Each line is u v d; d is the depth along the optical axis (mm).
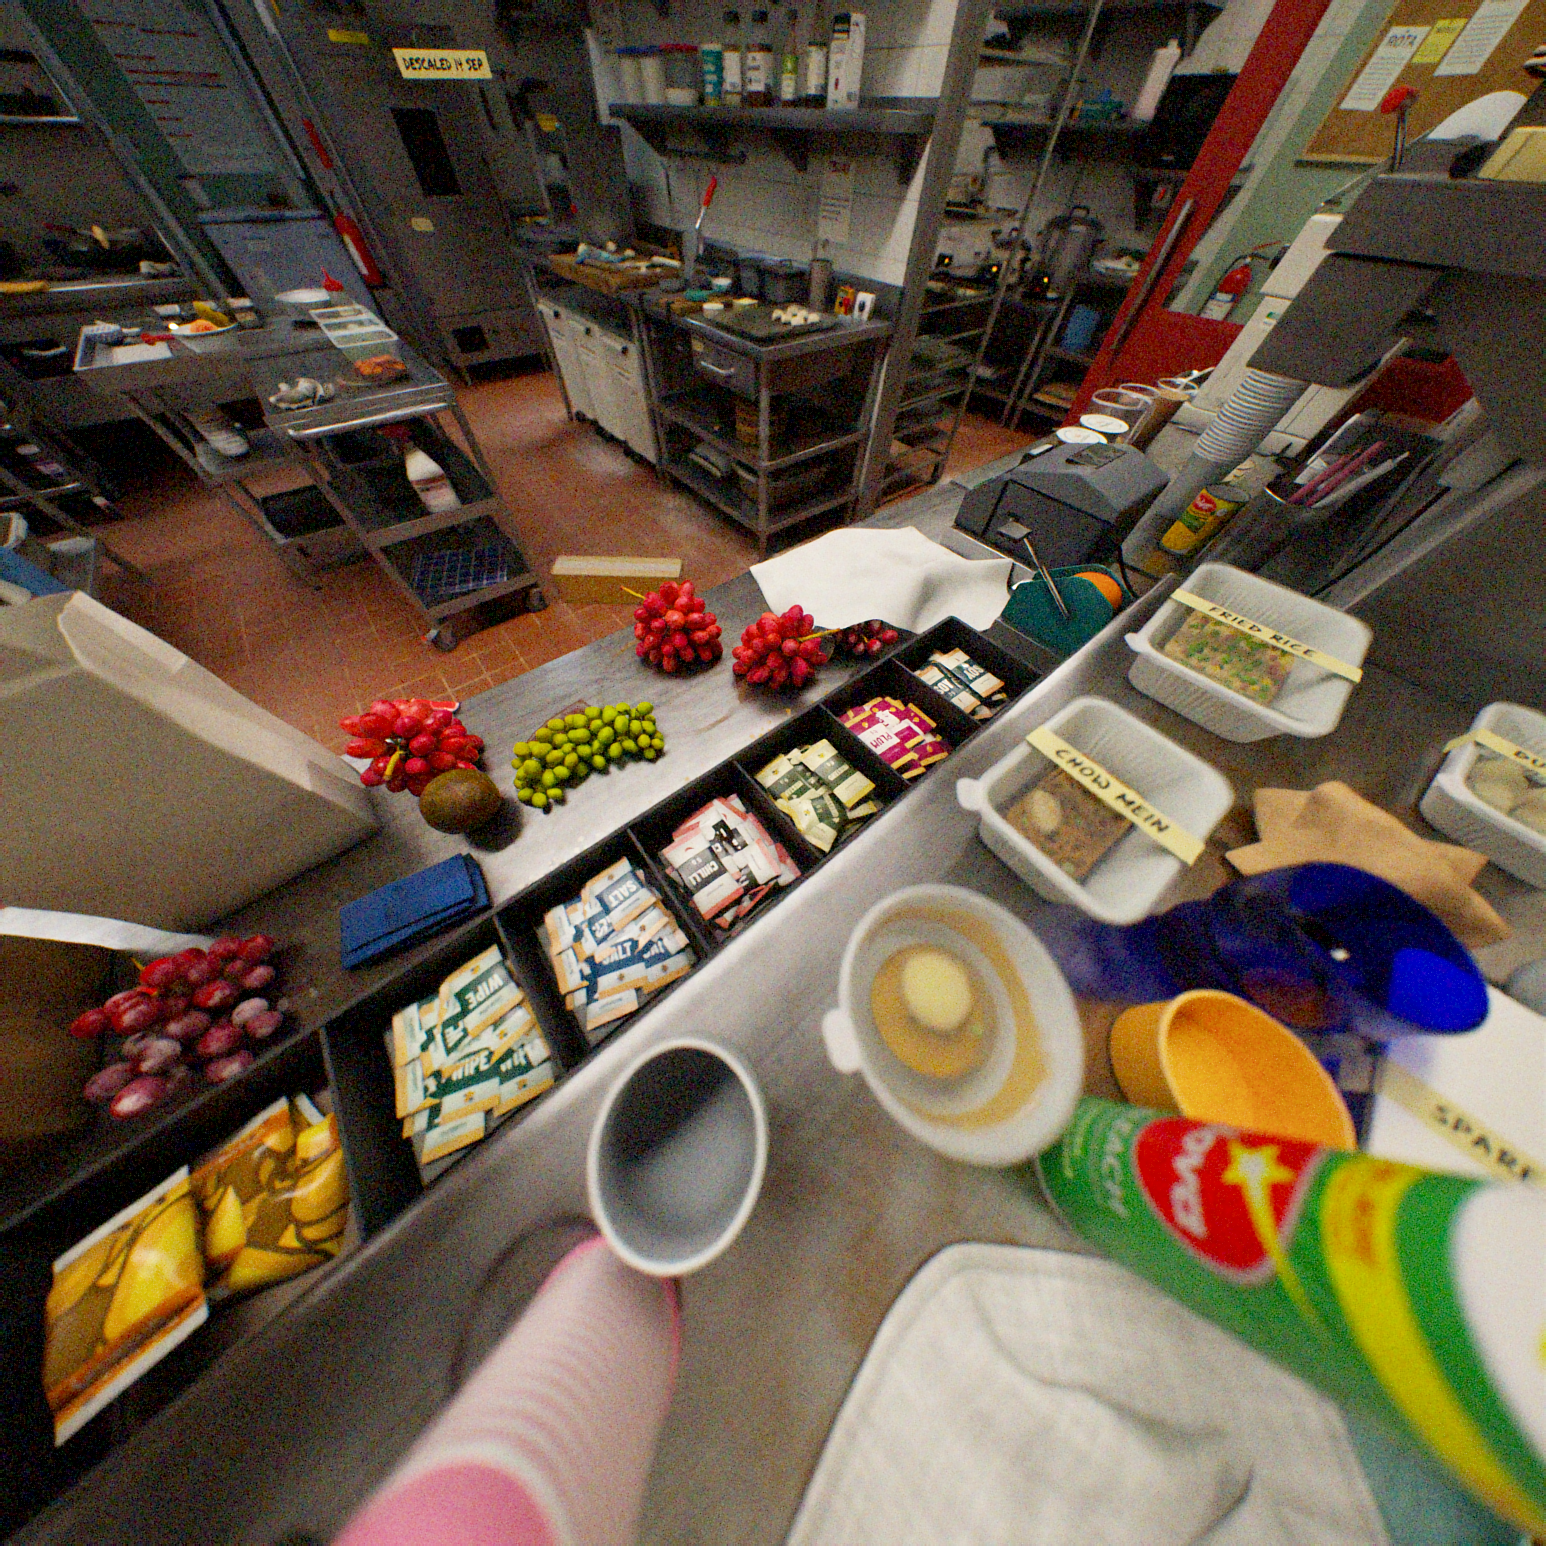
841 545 843
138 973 408
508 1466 103
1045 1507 174
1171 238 1348
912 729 551
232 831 386
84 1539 169
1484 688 425
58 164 2339
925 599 705
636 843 422
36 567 1609
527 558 1840
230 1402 187
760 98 1692
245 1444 181
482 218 3150
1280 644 400
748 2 1678
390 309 4371
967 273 3298
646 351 2154
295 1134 330
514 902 389
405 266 3199
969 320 3775
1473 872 263
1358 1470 183
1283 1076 236
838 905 312
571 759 512
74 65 3146
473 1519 92
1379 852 271
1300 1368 125
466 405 3490
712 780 480
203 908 415
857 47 1393
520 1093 343
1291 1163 136
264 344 1522
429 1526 89
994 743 398
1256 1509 168
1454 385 1170
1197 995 239
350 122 2608
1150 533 904
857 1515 174
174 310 1659
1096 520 645
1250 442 796
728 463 2397
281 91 3357
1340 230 374
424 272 3146
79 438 2758
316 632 1959
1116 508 620
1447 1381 95
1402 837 267
